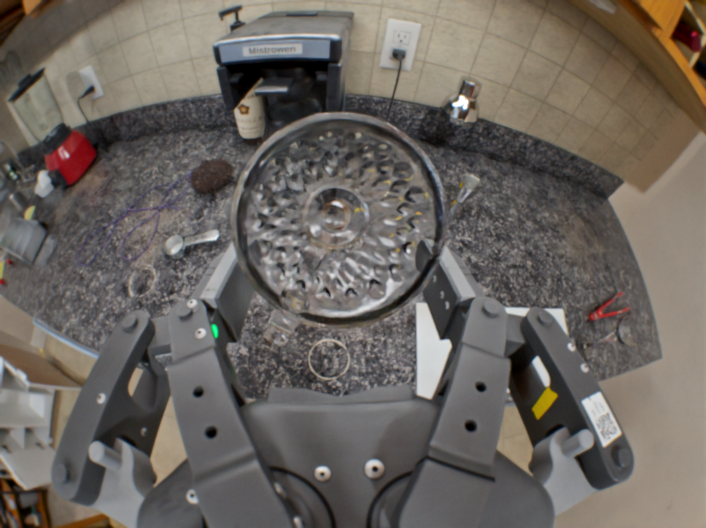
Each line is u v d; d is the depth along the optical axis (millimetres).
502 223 507
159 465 788
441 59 421
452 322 81
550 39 312
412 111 538
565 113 461
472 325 64
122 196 443
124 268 365
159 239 403
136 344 50
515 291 430
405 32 374
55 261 338
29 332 739
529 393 65
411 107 529
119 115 468
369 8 336
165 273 374
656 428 413
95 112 436
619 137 455
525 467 959
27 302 271
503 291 427
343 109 479
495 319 66
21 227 324
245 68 271
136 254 382
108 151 521
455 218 493
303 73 286
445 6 314
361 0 321
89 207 418
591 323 413
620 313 433
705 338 311
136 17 251
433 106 530
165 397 58
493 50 377
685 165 405
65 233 375
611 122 427
